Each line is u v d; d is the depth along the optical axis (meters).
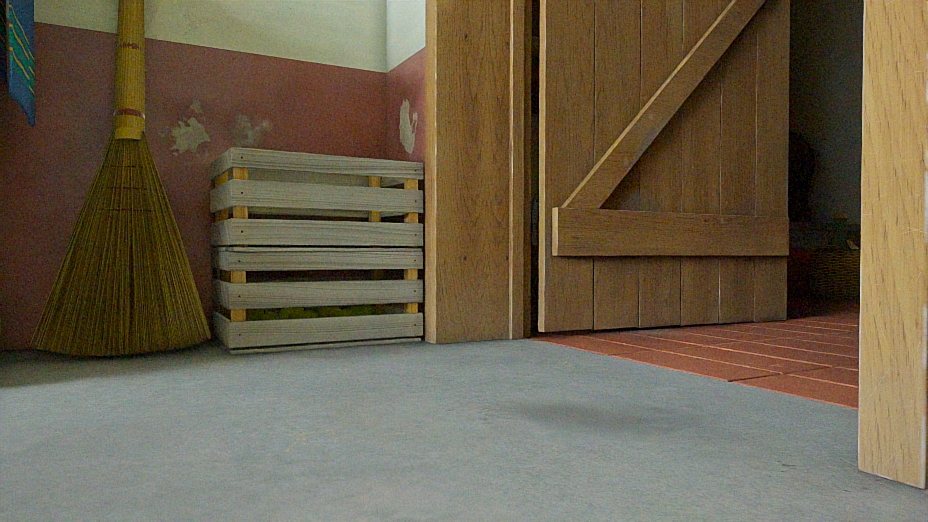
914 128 0.479
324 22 1.404
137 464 0.531
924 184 0.474
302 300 1.151
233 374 0.923
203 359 1.052
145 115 1.239
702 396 0.787
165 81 1.255
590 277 1.366
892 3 0.493
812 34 3.051
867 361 0.511
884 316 0.499
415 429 0.638
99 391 0.809
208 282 1.299
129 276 1.088
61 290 1.056
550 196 1.313
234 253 1.094
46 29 1.160
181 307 1.125
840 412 0.709
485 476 0.504
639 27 1.421
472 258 1.260
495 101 1.280
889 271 0.496
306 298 1.154
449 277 1.237
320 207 1.163
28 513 0.431
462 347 1.190
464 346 1.203
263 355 1.093
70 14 1.177
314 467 0.525
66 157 1.178
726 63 1.558
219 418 0.679
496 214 1.285
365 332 1.209
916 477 0.480
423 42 1.292
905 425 0.486
